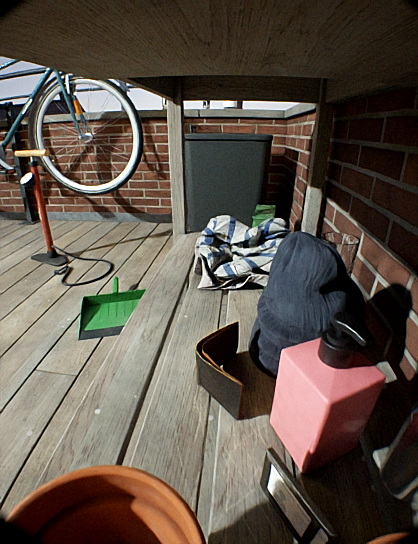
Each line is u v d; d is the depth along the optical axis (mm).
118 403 382
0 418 651
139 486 188
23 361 840
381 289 558
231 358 465
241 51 262
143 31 203
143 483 184
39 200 1388
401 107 482
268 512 261
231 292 655
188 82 824
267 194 2007
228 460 314
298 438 294
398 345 482
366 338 240
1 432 616
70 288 1255
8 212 2220
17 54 226
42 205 1405
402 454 248
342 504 264
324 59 275
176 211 986
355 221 702
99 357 873
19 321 1023
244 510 264
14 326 995
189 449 325
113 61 293
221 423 358
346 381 259
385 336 530
